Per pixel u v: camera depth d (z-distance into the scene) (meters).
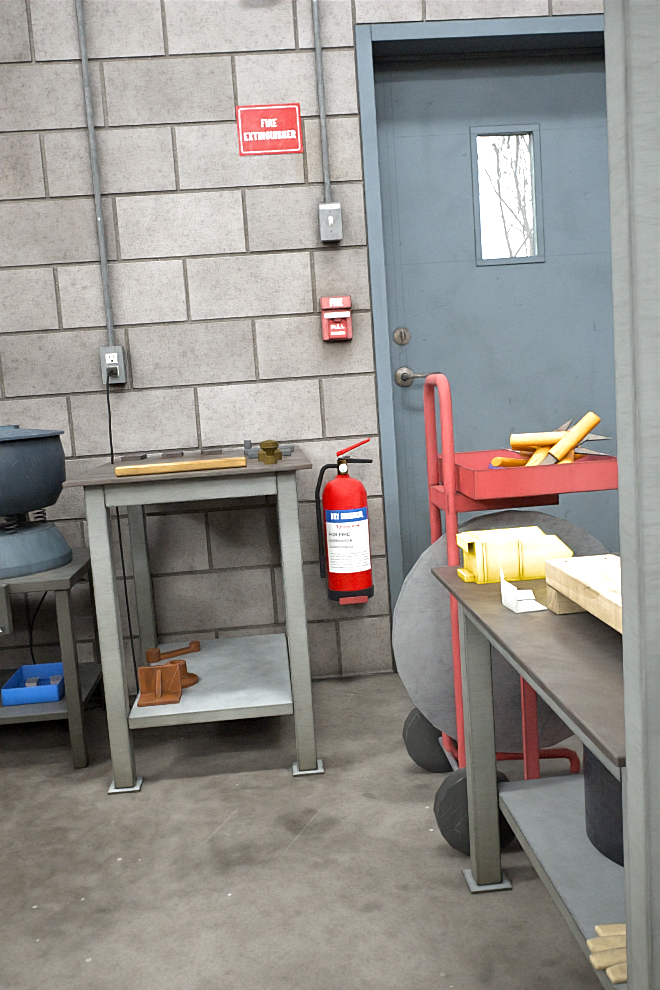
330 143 2.788
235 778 2.266
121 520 2.880
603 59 2.973
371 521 2.940
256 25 2.730
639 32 0.658
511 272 3.035
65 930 1.656
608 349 3.091
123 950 1.583
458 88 2.950
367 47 2.757
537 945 1.517
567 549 1.544
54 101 2.714
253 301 2.829
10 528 2.555
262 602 2.946
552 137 2.991
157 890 1.771
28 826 2.081
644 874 0.744
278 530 2.816
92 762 2.430
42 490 2.426
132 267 2.789
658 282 0.681
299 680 2.237
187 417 2.856
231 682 2.439
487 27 2.776
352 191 2.810
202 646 2.813
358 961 1.508
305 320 2.847
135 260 2.791
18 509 2.398
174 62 2.726
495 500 1.855
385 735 2.477
